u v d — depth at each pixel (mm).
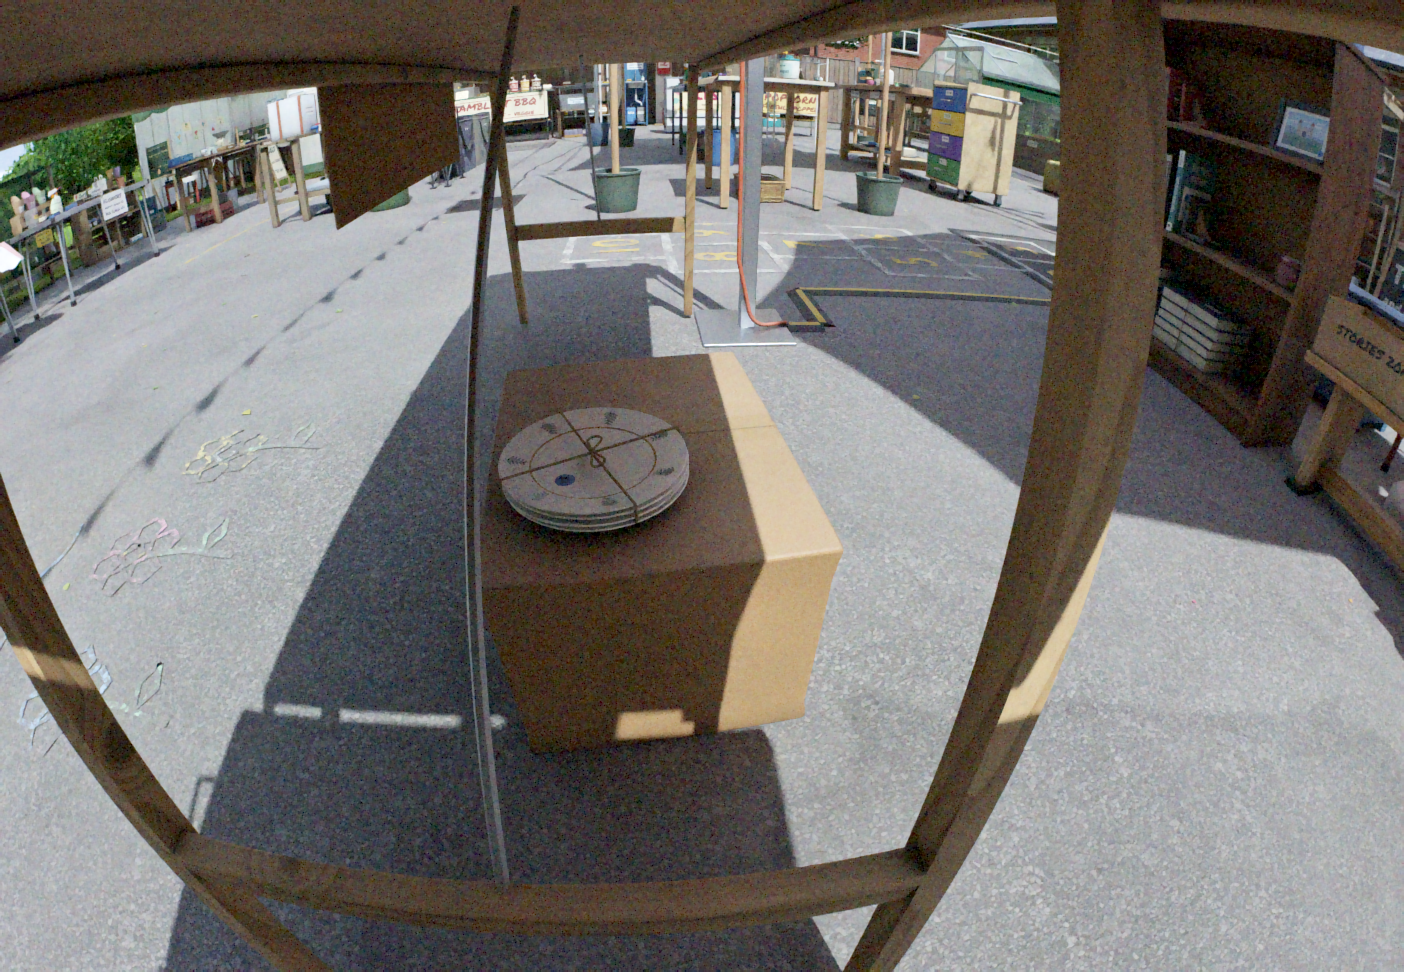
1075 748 600
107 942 308
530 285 1988
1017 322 1786
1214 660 671
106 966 283
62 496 980
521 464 572
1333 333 845
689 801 586
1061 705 655
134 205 4943
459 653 743
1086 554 180
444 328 1682
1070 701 658
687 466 573
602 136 6512
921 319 1750
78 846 389
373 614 789
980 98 3368
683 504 571
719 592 526
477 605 283
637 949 449
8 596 153
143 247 4492
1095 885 451
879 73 5348
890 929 295
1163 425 1257
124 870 393
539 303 1829
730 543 527
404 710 662
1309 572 790
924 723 656
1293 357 1028
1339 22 60
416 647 746
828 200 3435
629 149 6106
